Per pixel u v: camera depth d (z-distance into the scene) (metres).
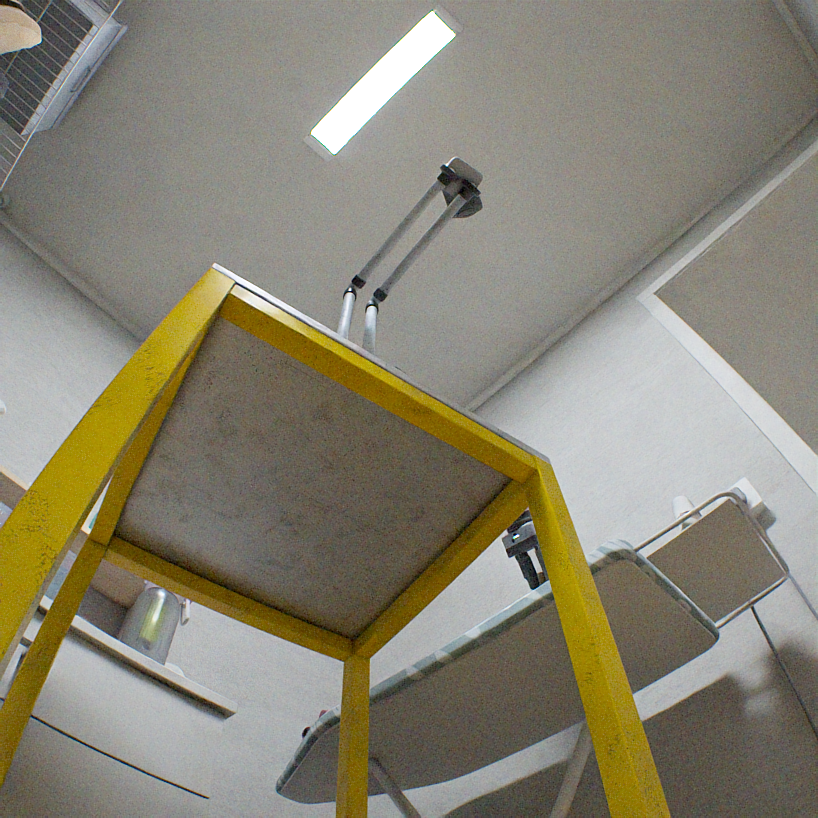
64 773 0.615
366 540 0.811
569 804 0.782
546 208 1.966
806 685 0.803
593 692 0.458
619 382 1.744
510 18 1.638
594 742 0.425
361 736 0.778
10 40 0.754
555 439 1.809
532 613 0.850
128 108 1.711
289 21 1.615
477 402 2.304
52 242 1.923
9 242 1.806
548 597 0.836
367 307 0.975
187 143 1.792
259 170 1.858
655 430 1.499
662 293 1.875
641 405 1.603
